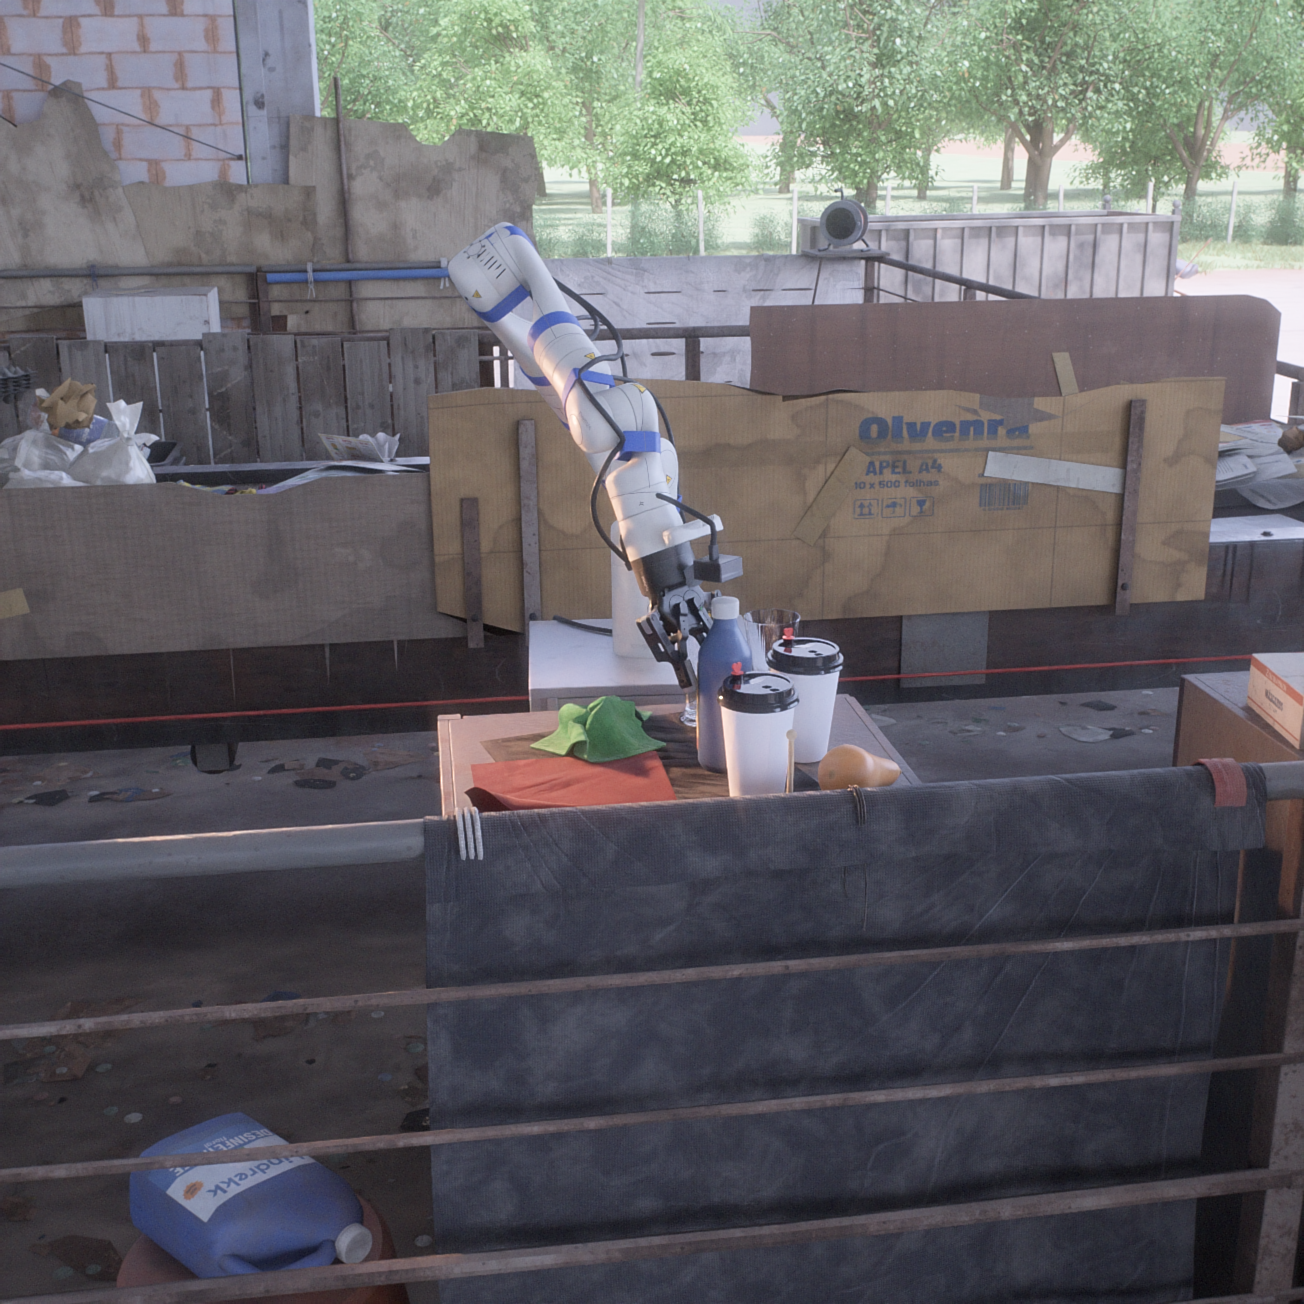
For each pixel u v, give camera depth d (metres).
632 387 1.935
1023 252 28.958
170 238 8.504
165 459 5.476
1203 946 1.866
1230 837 1.759
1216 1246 2.274
